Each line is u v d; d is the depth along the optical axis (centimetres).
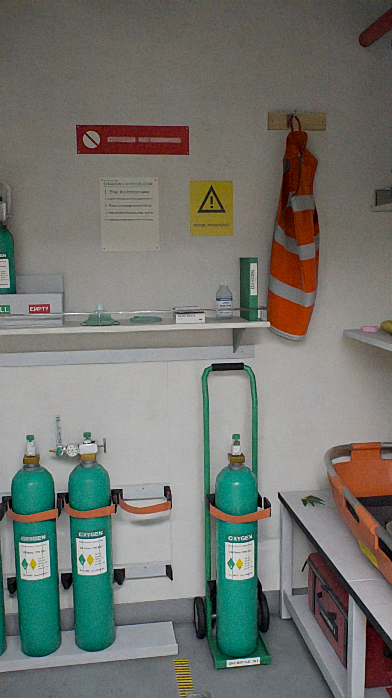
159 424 251.9
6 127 228.8
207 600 250.0
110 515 240.8
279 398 257.3
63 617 256.6
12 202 232.7
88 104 231.6
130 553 257.6
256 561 236.5
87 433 236.4
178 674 231.0
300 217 230.2
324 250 251.4
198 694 219.7
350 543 213.8
